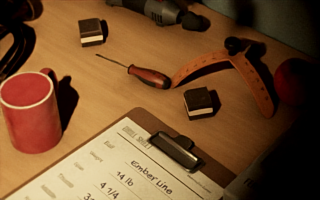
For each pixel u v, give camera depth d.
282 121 1.162
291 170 1.023
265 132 1.147
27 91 1.098
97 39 1.306
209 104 1.155
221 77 1.240
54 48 1.315
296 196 1.000
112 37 1.329
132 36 1.328
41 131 1.109
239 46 1.168
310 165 1.028
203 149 1.129
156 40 1.317
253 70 1.169
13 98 1.089
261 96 1.160
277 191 1.008
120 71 1.263
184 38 1.317
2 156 1.139
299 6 1.239
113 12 1.380
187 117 1.178
